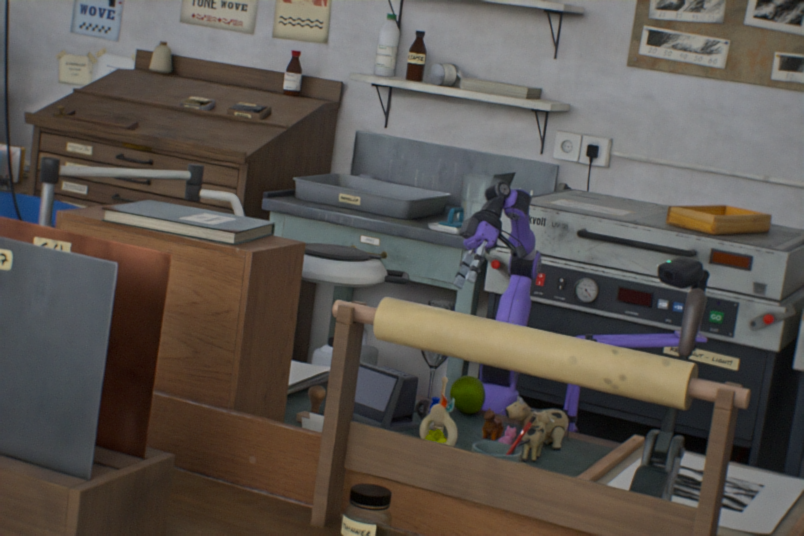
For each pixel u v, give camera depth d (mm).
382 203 4615
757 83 4667
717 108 4737
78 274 1932
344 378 2239
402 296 5224
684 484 2669
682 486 2655
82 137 4967
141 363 2048
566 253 4221
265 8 5332
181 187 4840
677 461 2394
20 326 1971
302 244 2574
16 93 5787
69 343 1942
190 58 5431
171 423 2485
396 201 4593
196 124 4947
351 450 2288
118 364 2062
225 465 2452
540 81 4957
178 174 2813
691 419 4144
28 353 1968
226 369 2458
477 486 2212
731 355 4084
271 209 4657
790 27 4609
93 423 1933
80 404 1940
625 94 4849
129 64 5572
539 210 4241
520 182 4959
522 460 2779
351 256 2807
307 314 5306
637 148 4849
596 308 4199
